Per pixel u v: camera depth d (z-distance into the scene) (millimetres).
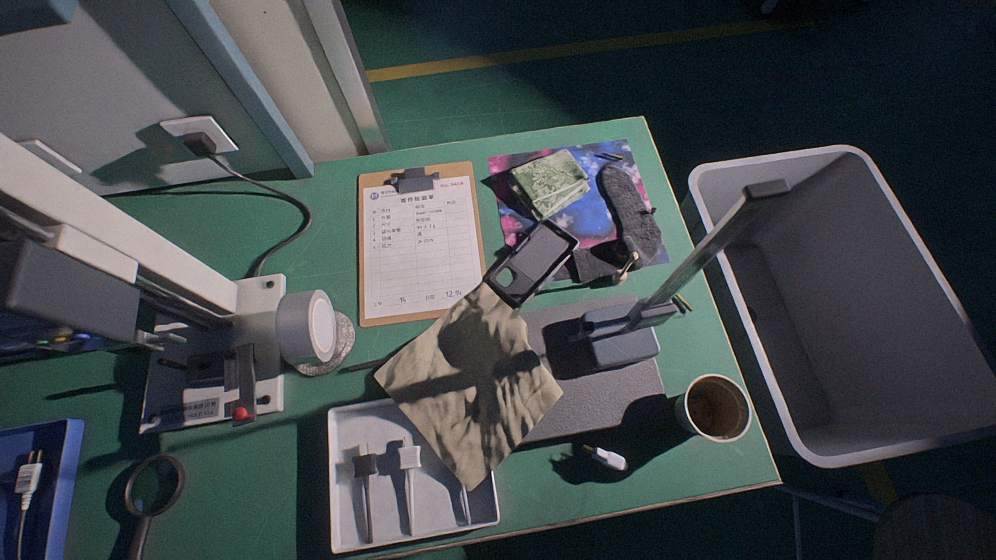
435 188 855
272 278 770
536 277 780
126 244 528
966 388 914
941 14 2154
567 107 1942
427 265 791
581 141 899
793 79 1994
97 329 466
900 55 2046
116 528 637
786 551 1278
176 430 689
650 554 1279
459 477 643
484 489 648
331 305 732
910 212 1715
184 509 646
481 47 2095
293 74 711
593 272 778
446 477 655
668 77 2006
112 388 716
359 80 739
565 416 653
